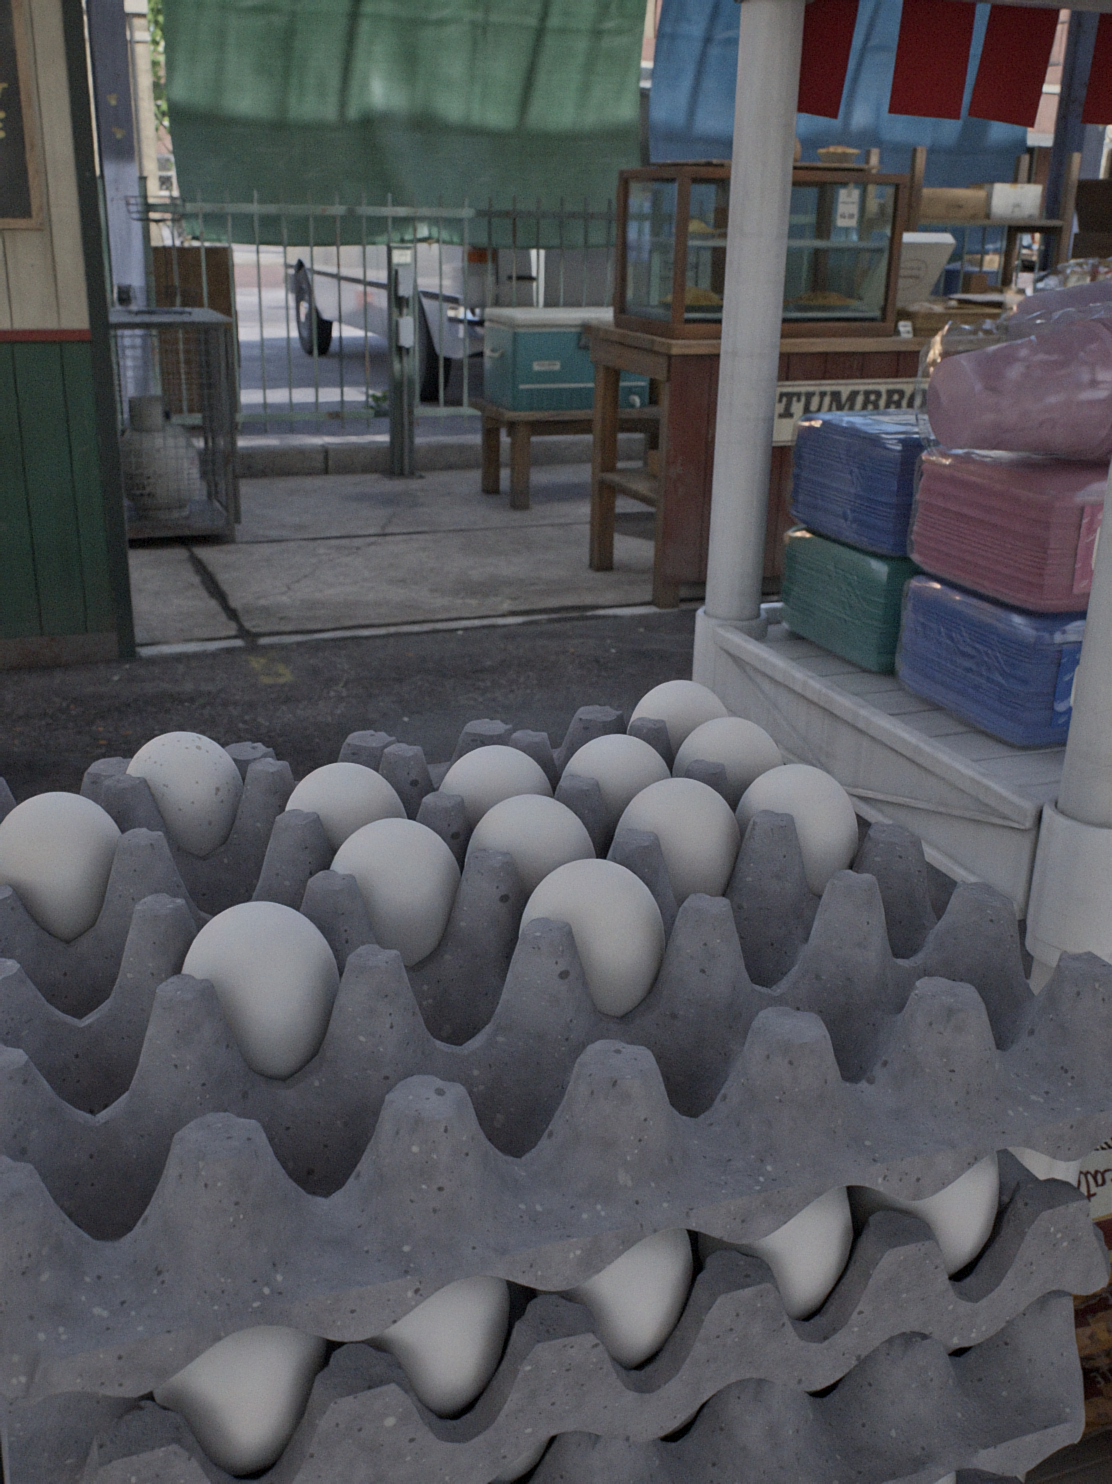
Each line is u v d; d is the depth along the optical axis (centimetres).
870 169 457.2
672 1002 40.9
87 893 44.9
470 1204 33.3
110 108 619.3
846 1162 35.9
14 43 355.7
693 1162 35.5
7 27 354.1
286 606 475.0
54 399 387.6
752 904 46.6
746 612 96.9
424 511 625.3
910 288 510.2
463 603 483.0
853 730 82.2
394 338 676.6
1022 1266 39.2
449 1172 33.1
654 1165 34.8
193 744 50.7
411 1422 33.2
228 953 37.6
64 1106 35.9
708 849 46.7
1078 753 65.4
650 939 41.1
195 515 574.6
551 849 45.1
